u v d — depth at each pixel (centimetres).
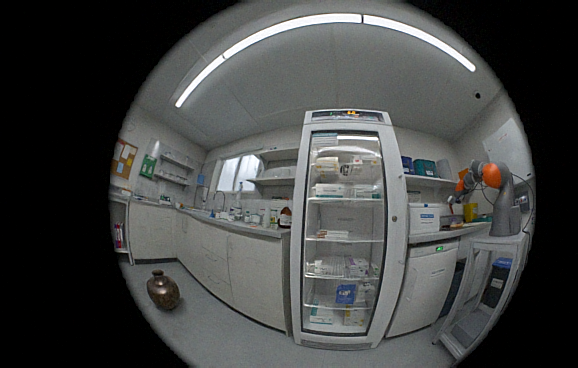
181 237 80.7
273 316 53.1
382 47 34.5
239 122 128.7
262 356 23.8
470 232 41.1
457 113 60.0
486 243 17.6
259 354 24.7
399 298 48.1
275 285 57.8
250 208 135.1
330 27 24.0
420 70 40.9
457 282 40.6
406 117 108.3
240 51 31.7
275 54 46.8
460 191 72.4
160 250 50.3
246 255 63.7
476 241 25.3
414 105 85.6
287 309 58.4
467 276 23.8
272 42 33.5
